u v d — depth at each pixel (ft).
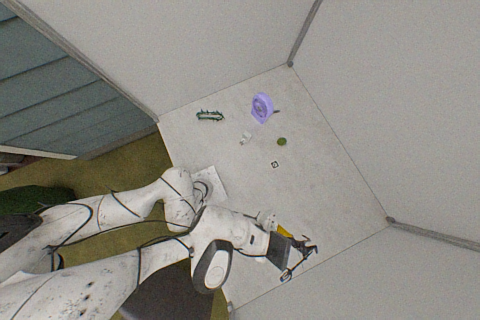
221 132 2.667
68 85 2.564
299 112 2.733
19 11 0.972
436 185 1.627
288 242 0.795
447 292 1.313
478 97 1.151
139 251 0.776
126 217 0.926
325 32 2.027
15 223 0.577
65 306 0.462
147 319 2.239
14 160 4.916
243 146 2.612
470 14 1.039
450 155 1.428
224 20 1.651
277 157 2.569
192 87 2.427
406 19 1.316
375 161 2.163
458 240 1.617
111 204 0.895
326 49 2.118
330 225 2.347
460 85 1.204
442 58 1.228
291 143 2.617
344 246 2.286
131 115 3.952
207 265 0.682
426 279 1.470
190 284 3.251
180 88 2.330
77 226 0.774
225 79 2.603
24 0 0.972
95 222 0.823
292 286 2.076
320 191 2.451
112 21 1.254
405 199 2.001
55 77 2.378
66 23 1.149
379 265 1.811
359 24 1.643
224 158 2.572
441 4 1.126
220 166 2.545
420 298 1.355
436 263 1.562
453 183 1.494
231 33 1.835
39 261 0.647
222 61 2.191
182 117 2.730
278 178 2.498
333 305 1.619
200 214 0.808
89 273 0.562
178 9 1.376
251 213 2.390
